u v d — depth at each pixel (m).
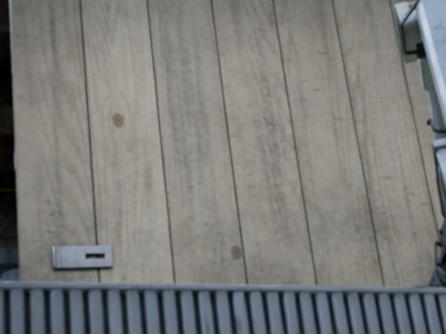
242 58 2.282
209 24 2.297
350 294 0.833
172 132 2.160
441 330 0.852
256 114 2.231
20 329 0.730
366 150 2.266
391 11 2.452
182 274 2.034
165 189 2.108
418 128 2.327
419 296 0.862
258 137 2.209
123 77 2.184
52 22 2.194
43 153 2.064
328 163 2.227
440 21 1.210
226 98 2.228
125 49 2.213
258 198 2.148
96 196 2.055
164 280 2.019
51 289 0.751
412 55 1.299
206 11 2.309
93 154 2.092
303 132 2.243
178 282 2.025
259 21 2.335
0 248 4.418
